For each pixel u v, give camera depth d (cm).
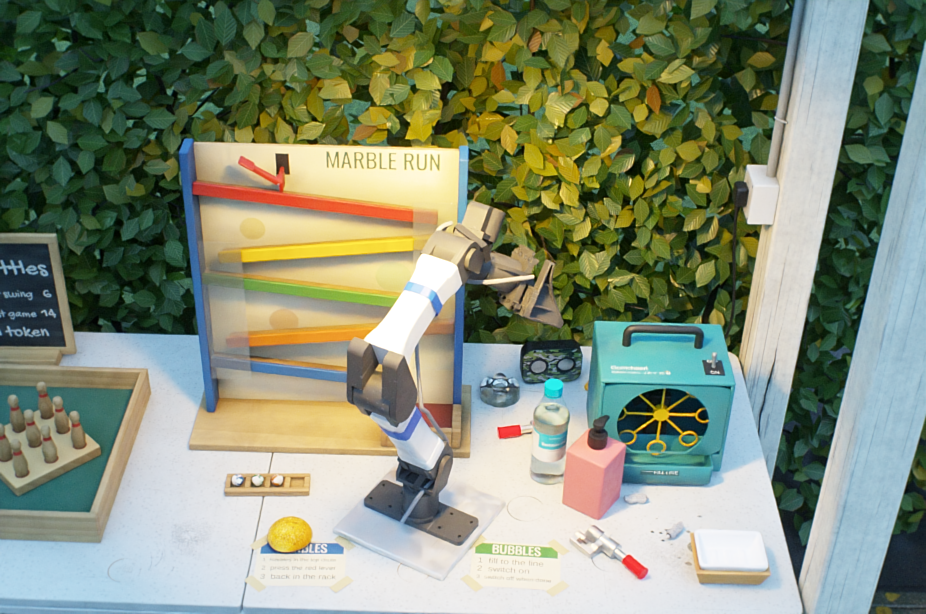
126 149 270.8
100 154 262.8
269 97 257.6
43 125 262.1
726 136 258.7
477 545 225.4
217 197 229.2
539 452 234.3
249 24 245.5
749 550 222.5
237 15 244.2
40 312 260.5
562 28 253.1
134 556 221.3
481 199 276.1
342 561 221.5
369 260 236.0
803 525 320.3
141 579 217.0
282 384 252.2
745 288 315.7
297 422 248.9
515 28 254.5
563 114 252.5
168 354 268.8
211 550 223.0
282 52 249.6
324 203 224.8
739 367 269.5
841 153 259.2
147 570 218.7
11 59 328.3
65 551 221.8
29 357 262.8
